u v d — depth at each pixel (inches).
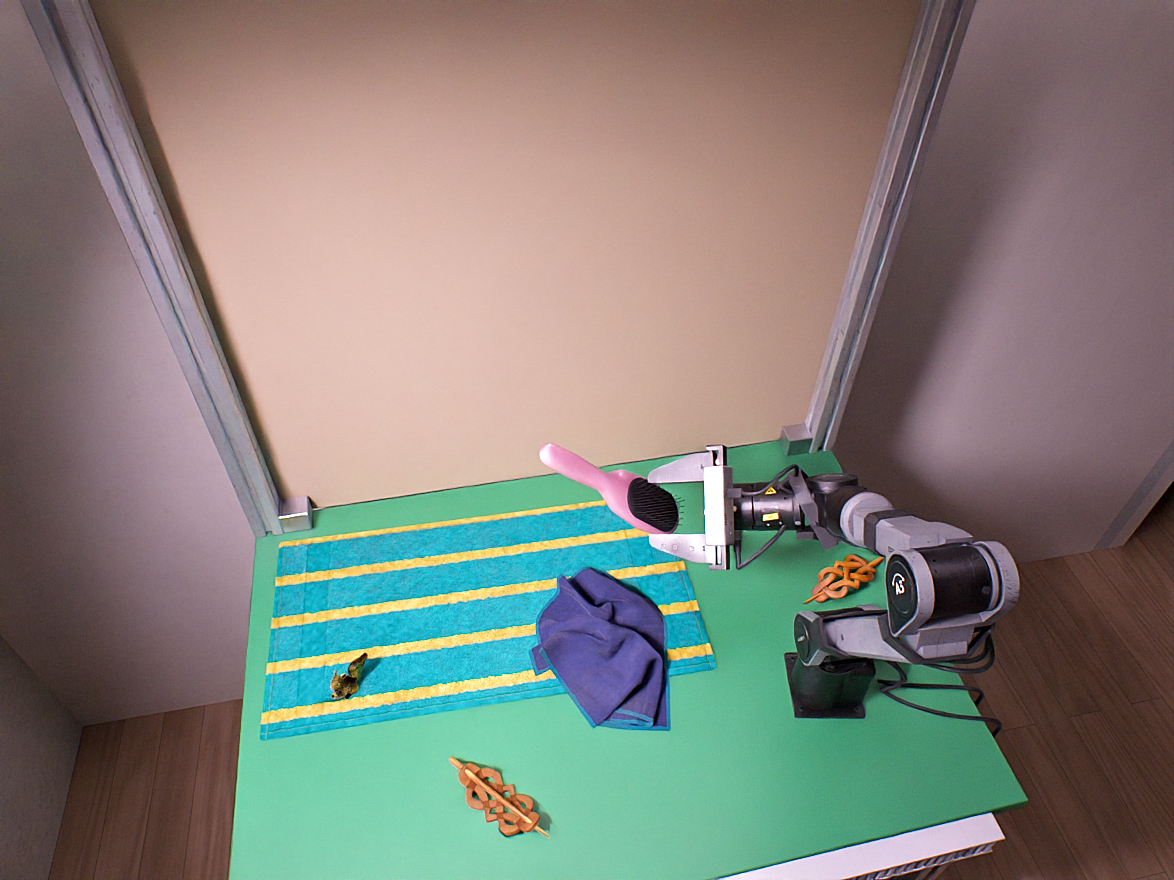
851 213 42.96
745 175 39.98
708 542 37.39
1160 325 64.32
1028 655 79.29
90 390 48.28
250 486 45.40
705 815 37.83
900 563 28.23
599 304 43.49
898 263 54.30
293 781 38.39
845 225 43.42
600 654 42.41
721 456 39.80
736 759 39.67
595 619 42.81
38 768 64.22
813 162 40.31
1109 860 66.59
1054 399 68.16
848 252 44.75
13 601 59.30
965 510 77.31
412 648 43.11
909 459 69.81
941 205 51.69
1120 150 51.57
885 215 41.55
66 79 29.33
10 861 59.17
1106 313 62.03
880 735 40.70
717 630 44.53
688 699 41.74
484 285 41.09
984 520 79.28
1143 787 70.77
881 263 43.82
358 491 49.28
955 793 38.83
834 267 45.27
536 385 46.50
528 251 40.28
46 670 65.56
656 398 49.34
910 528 30.14
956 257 54.98
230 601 64.32
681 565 47.21
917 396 64.23
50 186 39.79
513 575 46.42
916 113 37.84
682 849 36.79
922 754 40.09
